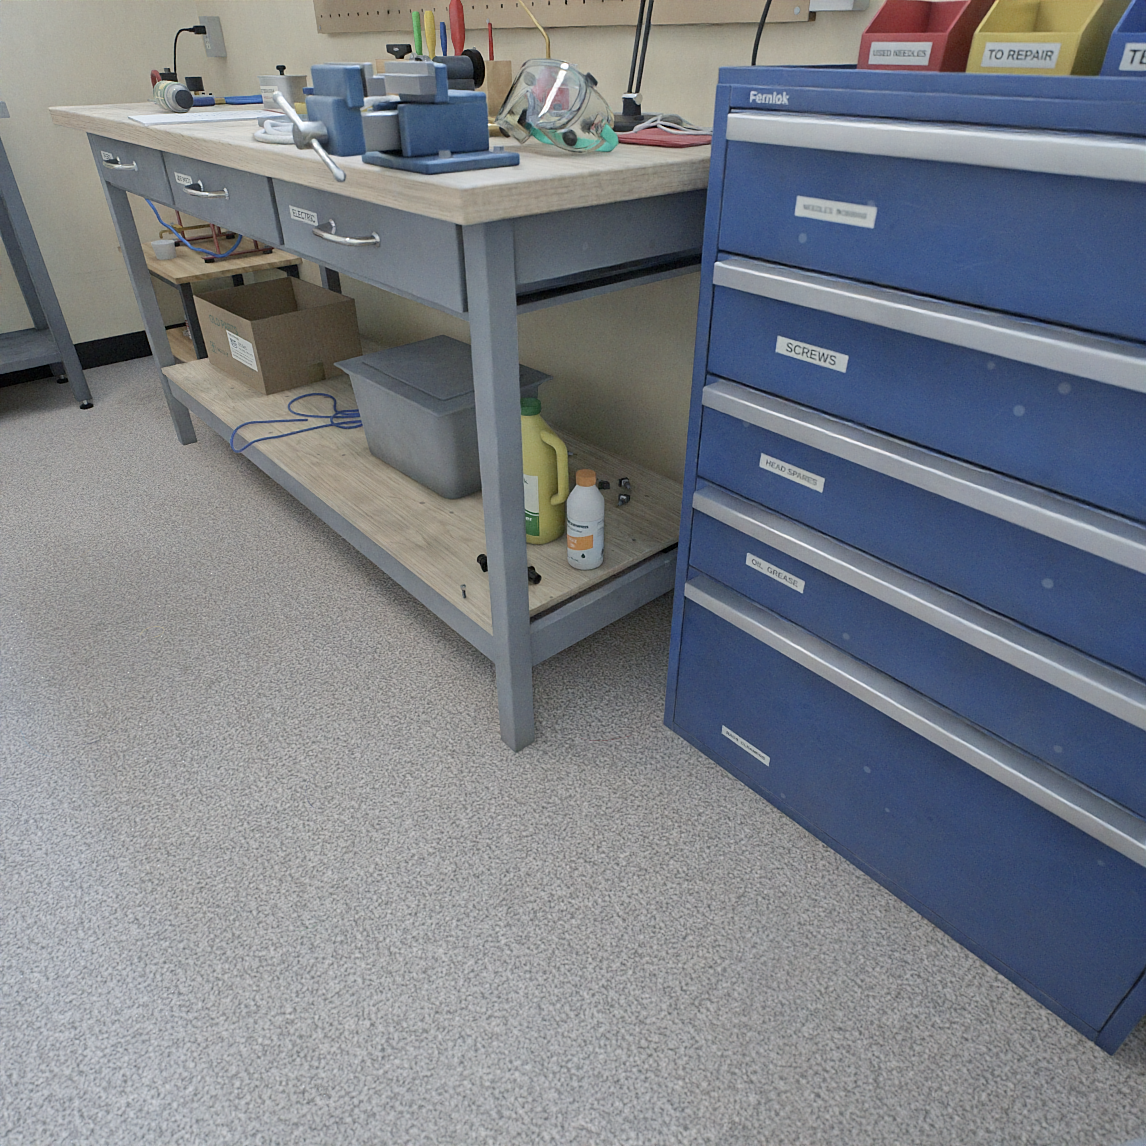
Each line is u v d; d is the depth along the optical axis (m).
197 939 1.073
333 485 1.653
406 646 1.597
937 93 0.705
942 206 0.737
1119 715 0.753
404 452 1.642
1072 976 0.944
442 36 1.590
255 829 1.224
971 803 0.964
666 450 1.754
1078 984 0.942
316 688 1.493
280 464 1.751
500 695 1.313
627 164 0.934
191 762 1.339
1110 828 0.802
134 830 1.222
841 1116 0.894
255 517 2.032
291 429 1.893
